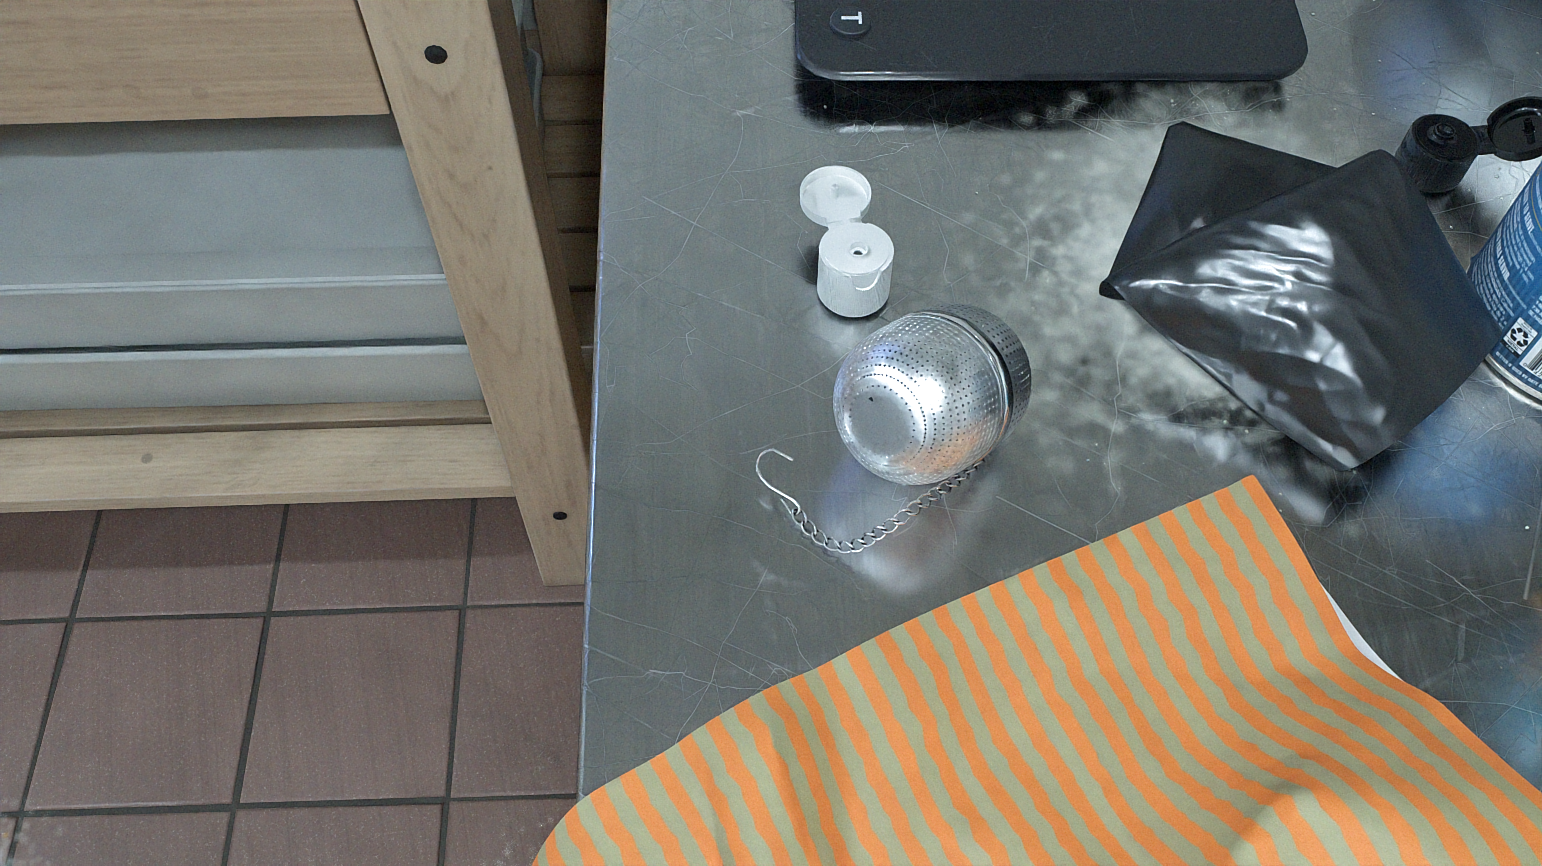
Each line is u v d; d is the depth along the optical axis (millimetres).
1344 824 361
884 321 523
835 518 477
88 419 1309
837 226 516
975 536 473
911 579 464
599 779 427
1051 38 581
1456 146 544
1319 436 471
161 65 821
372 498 1280
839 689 441
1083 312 525
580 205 1454
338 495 1273
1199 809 398
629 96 587
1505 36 607
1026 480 485
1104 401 503
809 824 410
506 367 1095
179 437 1298
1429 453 491
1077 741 428
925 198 556
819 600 460
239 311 1191
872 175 563
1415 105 584
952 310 458
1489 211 552
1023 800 415
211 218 1180
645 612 458
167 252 1160
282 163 1214
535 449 1202
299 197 1193
